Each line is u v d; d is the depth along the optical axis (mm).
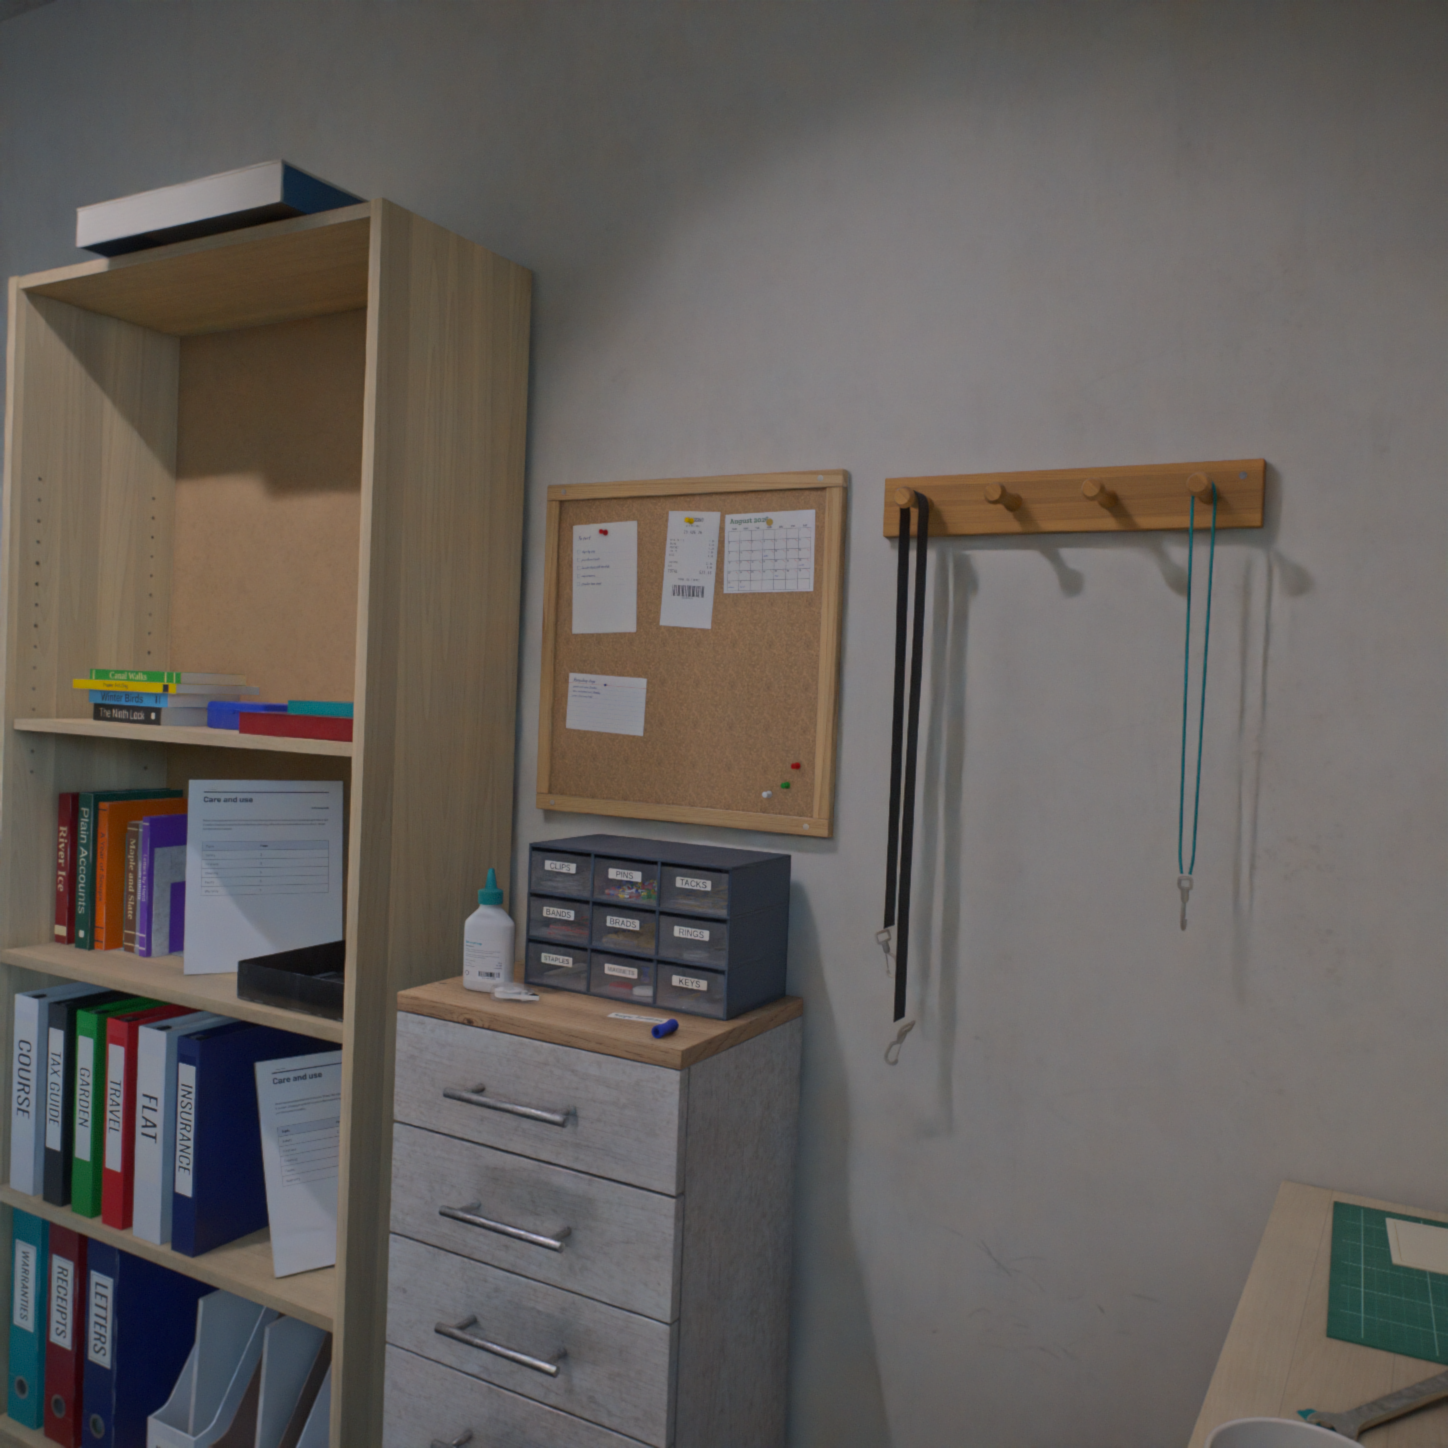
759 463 1608
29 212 2375
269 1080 1747
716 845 1639
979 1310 1464
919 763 1501
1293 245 1301
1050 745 1424
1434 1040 1238
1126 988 1383
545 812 1775
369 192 1944
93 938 1934
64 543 1967
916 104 1504
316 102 2001
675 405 1670
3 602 1898
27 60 2379
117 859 1938
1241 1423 701
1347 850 1276
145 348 2073
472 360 1669
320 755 1962
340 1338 1550
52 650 1958
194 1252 1709
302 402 1983
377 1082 1578
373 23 1940
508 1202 1425
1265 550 1314
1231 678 1330
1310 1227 1168
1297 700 1299
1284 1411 857
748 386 1616
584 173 1744
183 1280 1903
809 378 1573
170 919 1926
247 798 1872
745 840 1617
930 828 1495
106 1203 1799
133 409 2059
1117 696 1388
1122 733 1385
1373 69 1265
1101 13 1398
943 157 1488
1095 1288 1399
